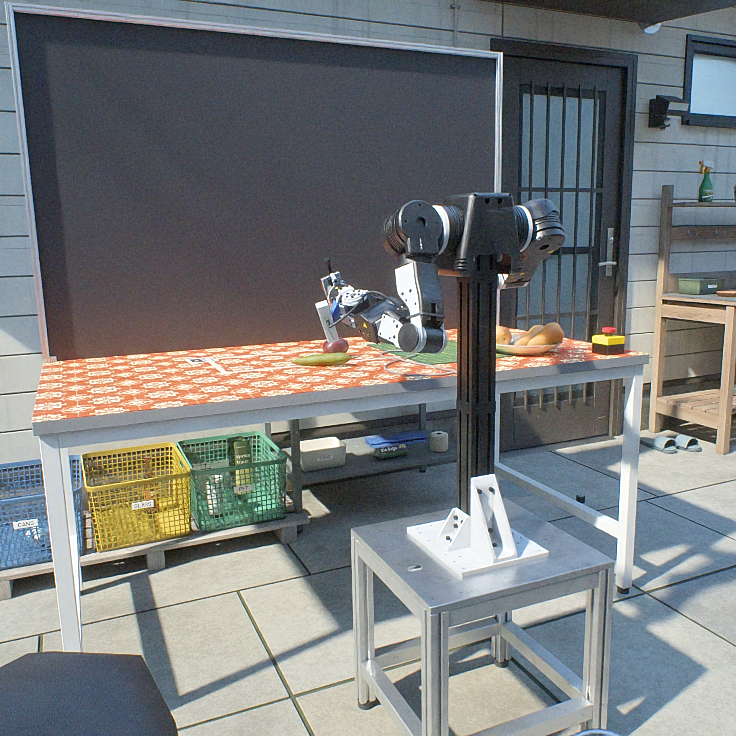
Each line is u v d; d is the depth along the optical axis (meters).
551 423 3.817
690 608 2.143
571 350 2.188
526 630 2.043
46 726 0.324
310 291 2.494
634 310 3.916
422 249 1.319
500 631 1.841
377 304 1.429
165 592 2.310
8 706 0.338
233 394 1.656
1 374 2.661
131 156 2.184
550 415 3.805
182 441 2.905
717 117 3.944
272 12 2.854
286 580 2.387
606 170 3.693
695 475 3.318
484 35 3.272
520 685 1.793
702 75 3.898
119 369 2.022
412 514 2.923
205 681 1.836
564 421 3.853
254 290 2.411
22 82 2.033
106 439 1.508
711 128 3.933
